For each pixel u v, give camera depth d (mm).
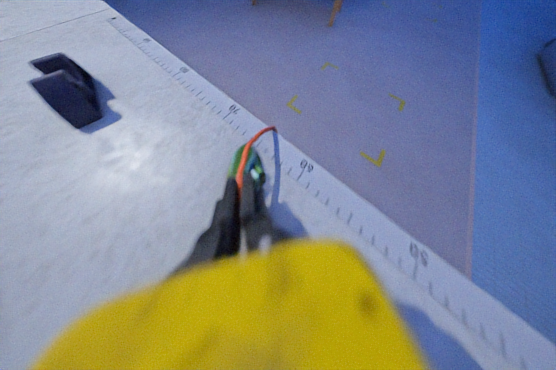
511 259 808
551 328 684
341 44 1817
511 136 1223
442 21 2254
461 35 2057
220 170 172
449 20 2282
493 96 1458
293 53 1682
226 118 208
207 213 149
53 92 170
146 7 2091
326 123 1213
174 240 137
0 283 119
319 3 2402
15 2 350
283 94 1356
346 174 1007
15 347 104
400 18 2247
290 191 163
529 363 109
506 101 1430
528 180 1038
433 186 990
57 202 149
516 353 111
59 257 128
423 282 129
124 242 135
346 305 50
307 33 1915
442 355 110
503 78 1609
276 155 183
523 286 754
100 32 302
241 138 194
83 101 183
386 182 991
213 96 227
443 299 124
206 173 169
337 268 59
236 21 1996
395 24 2142
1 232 135
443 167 1061
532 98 1467
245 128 201
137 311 55
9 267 124
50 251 130
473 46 1922
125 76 242
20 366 100
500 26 2250
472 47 1908
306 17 2138
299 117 1232
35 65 180
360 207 157
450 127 1244
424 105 1359
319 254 64
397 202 931
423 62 1698
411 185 988
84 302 116
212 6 2191
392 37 1952
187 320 51
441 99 1408
